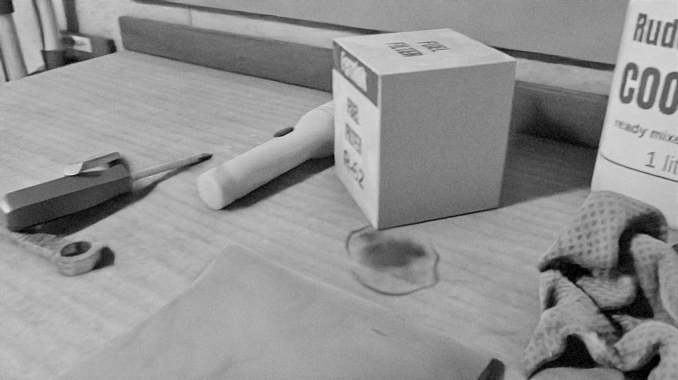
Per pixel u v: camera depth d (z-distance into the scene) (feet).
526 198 1.547
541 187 1.601
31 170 1.736
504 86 1.335
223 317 1.112
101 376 0.975
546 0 1.725
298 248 1.351
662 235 1.150
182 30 2.656
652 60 1.285
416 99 1.280
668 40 1.247
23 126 2.055
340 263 1.297
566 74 1.825
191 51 2.678
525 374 0.990
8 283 1.243
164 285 1.233
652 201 1.398
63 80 2.530
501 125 1.382
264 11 2.356
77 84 2.476
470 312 1.145
